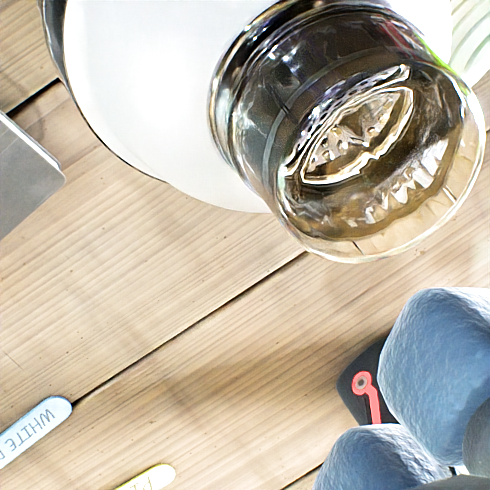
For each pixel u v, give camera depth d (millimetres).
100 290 472
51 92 407
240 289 501
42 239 445
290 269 505
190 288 490
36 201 419
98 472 543
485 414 97
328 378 561
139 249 466
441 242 530
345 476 112
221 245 481
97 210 446
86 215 446
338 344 548
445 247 533
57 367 490
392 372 108
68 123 417
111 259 464
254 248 489
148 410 528
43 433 509
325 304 527
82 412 513
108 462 541
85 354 491
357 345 553
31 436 508
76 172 432
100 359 496
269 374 543
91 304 475
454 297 105
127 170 440
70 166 429
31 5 382
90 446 529
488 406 98
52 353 484
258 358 533
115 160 435
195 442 554
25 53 393
